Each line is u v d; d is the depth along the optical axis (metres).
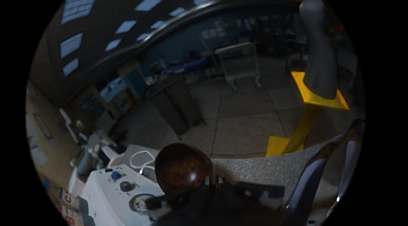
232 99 1.850
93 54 1.643
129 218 0.069
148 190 0.171
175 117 1.384
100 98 3.276
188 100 1.332
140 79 3.782
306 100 0.229
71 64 0.906
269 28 2.518
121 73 4.396
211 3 2.231
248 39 3.292
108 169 0.217
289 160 0.154
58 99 0.787
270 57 2.803
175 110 1.342
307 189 0.065
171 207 0.058
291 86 1.353
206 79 3.166
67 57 0.606
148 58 5.293
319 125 0.587
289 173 0.131
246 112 1.457
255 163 0.203
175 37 4.127
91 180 0.131
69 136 0.735
